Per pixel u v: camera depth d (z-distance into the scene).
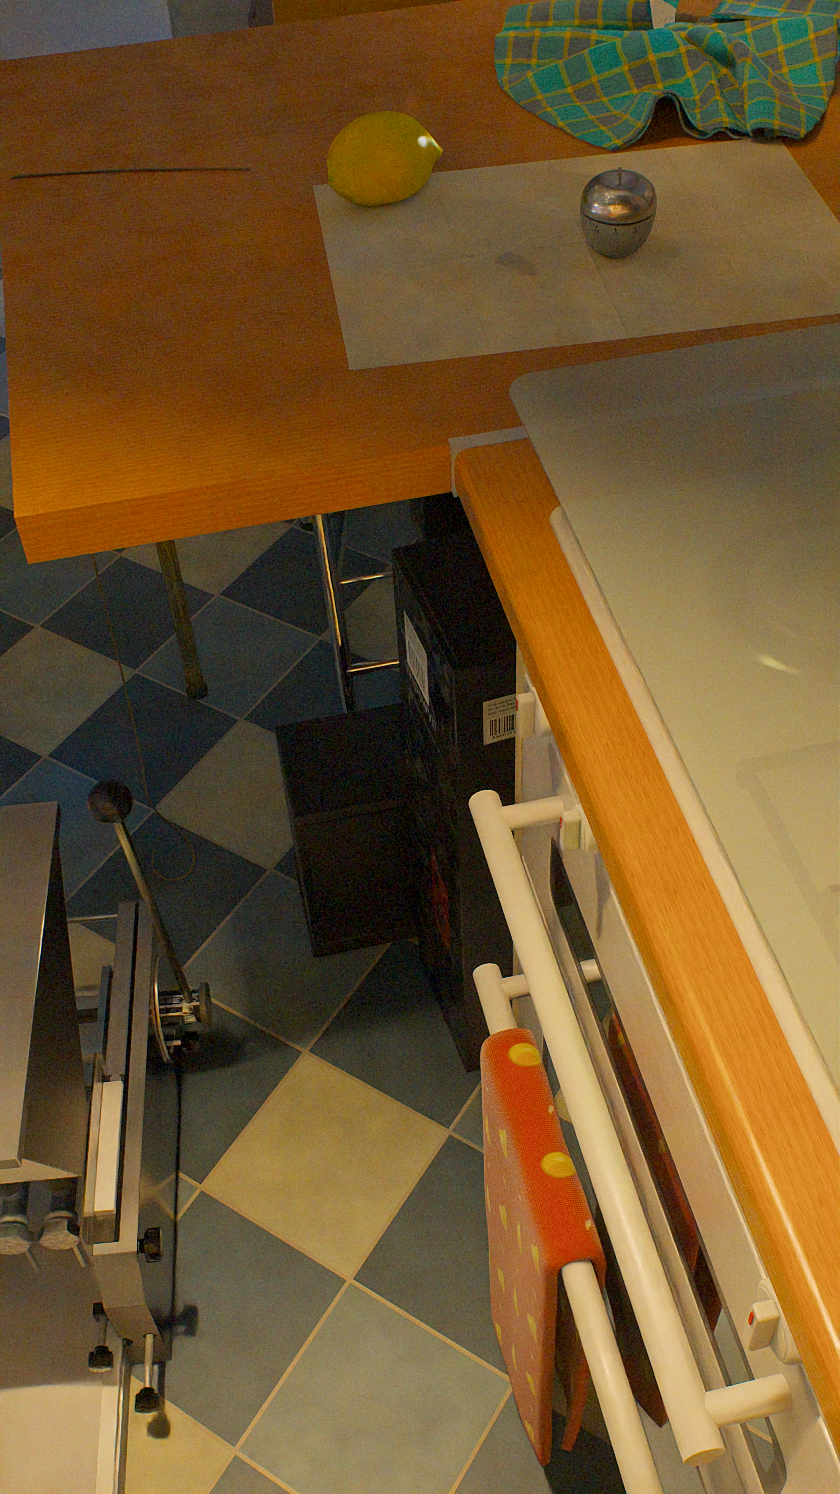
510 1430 1.423
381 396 1.047
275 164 1.305
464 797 1.337
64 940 1.363
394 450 1.002
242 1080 1.700
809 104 1.323
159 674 2.175
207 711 2.118
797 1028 0.670
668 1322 0.740
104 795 1.240
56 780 2.037
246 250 1.201
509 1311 1.252
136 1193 1.393
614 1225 0.779
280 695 2.134
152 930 1.604
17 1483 1.388
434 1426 1.429
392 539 2.369
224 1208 1.593
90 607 2.286
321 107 1.382
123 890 1.899
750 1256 0.741
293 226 1.225
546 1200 0.998
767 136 1.287
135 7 2.936
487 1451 1.411
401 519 2.404
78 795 2.016
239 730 2.089
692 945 0.712
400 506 2.428
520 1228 1.073
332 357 1.085
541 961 0.892
